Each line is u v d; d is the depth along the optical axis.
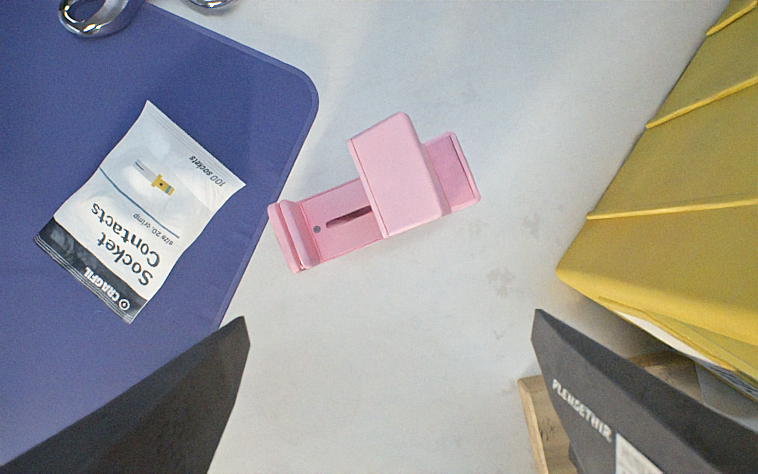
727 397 0.203
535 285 0.211
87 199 0.218
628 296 0.140
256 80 0.220
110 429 0.060
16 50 0.230
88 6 0.227
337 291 0.218
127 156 0.214
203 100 0.222
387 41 0.218
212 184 0.211
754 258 0.097
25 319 0.228
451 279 0.214
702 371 0.204
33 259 0.228
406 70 0.217
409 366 0.215
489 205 0.213
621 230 0.166
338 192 0.208
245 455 0.221
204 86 0.222
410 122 0.123
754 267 0.096
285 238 0.183
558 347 0.082
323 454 0.217
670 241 0.131
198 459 0.078
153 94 0.224
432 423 0.213
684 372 0.188
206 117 0.221
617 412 0.065
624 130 0.208
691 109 0.170
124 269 0.220
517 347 0.211
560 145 0.211
